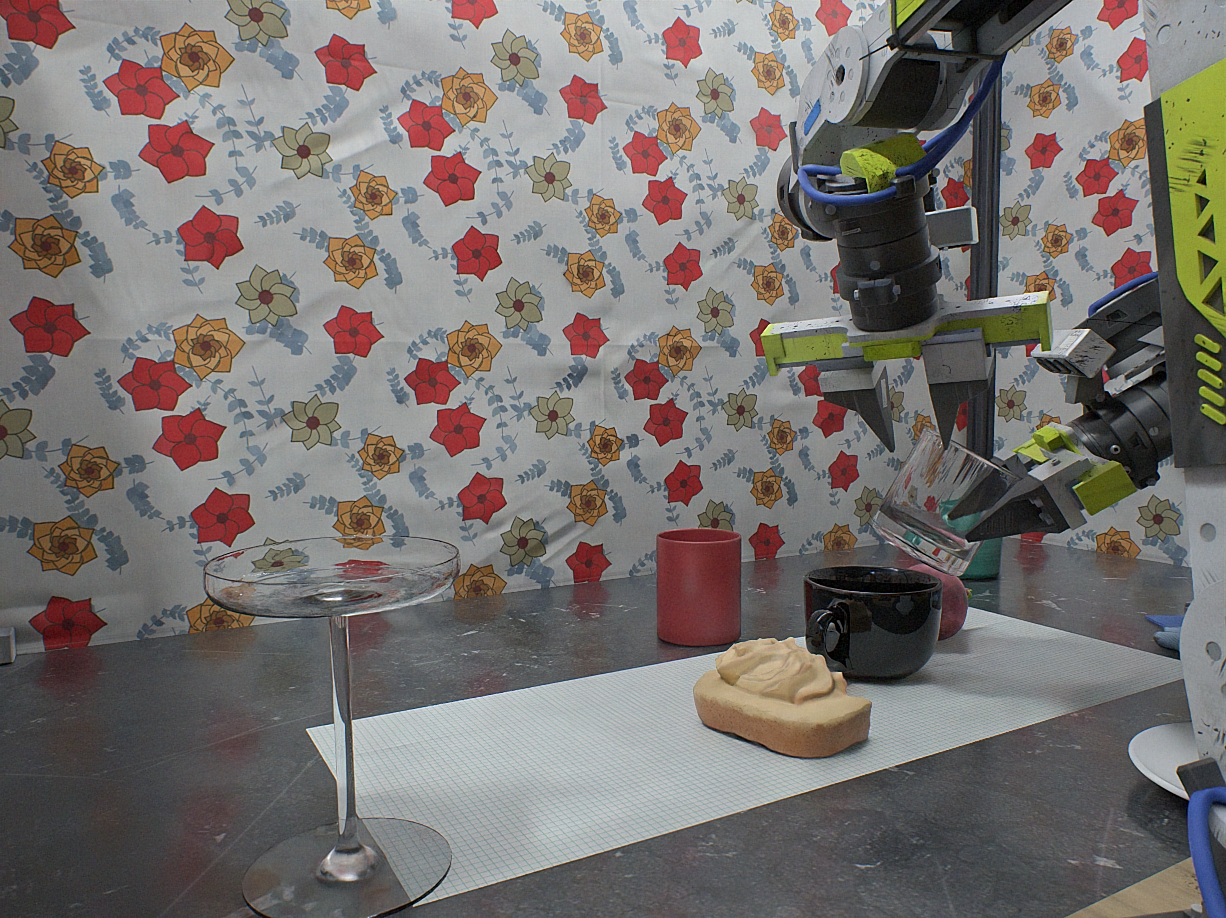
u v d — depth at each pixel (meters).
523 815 0.519
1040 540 1.363
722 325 1.193
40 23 0.808
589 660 0.808
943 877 0.450
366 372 0.972
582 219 1.084
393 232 0.976
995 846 0.480
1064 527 0.618
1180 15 0.318
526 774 0.574
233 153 0.894
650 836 0.494
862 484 1.335
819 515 1.298
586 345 1.098
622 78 1.097
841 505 1.318
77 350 0.841
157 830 0.504
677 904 0.430
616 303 1.114
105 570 0.865
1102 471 0.592
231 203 0.896
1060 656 0.804
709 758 0.596
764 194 1.212
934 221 0.633
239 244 0.902
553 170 1.061
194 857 0.475
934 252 0.586
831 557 1.263
